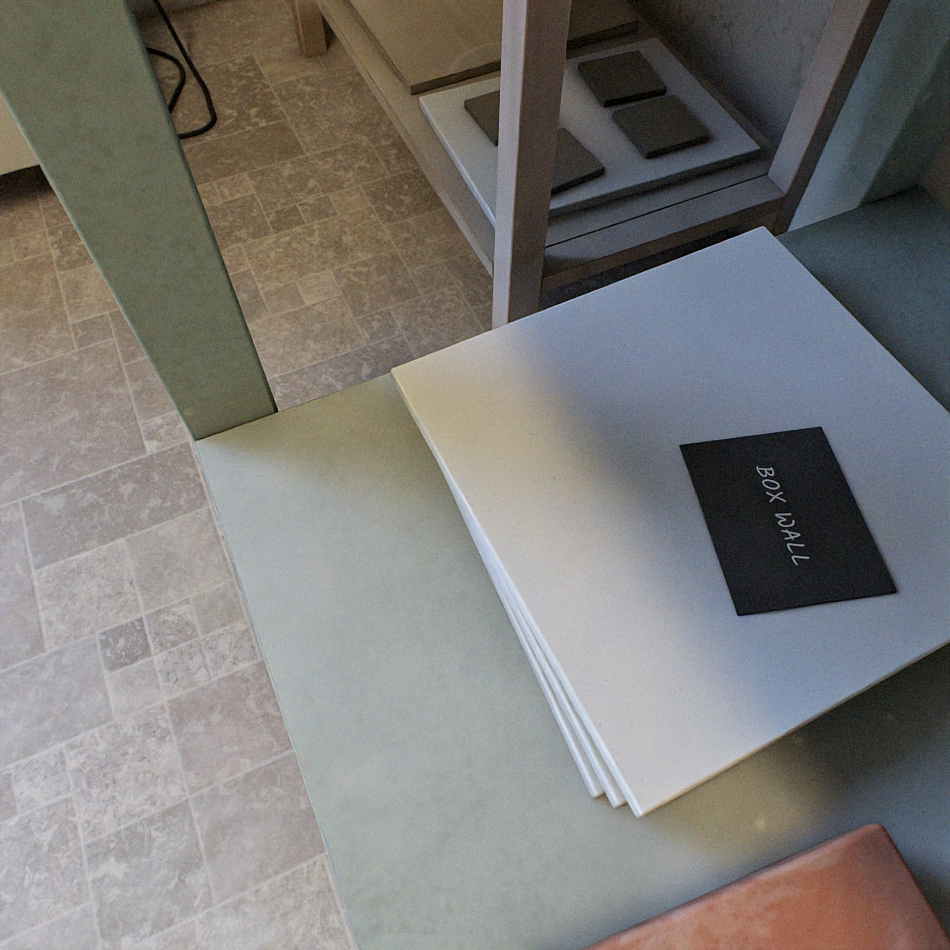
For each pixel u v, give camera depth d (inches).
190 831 25.12
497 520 17.64
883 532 17.46
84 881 24.40
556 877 15.33
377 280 37.50
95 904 24.08
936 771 16.32
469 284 37.35
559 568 17.04
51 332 35.88
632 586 16.82
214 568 29.82
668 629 16.32
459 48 35.61
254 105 44.51
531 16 20.23
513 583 16.87
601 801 16.04
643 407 19.23
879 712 16.94
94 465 32.20
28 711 27.08
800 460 18.37
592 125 32.73
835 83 27.20
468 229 30.47
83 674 27.74
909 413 19.12
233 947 23.48
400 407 21.14
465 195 31.29
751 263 21.74
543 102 22.58
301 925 23.77
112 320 36.25
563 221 30.51
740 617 16.45
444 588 18.45
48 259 38.28
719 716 15.40
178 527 30.73
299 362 34.94
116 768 26.11
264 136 43.08
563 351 20.15
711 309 20.87
